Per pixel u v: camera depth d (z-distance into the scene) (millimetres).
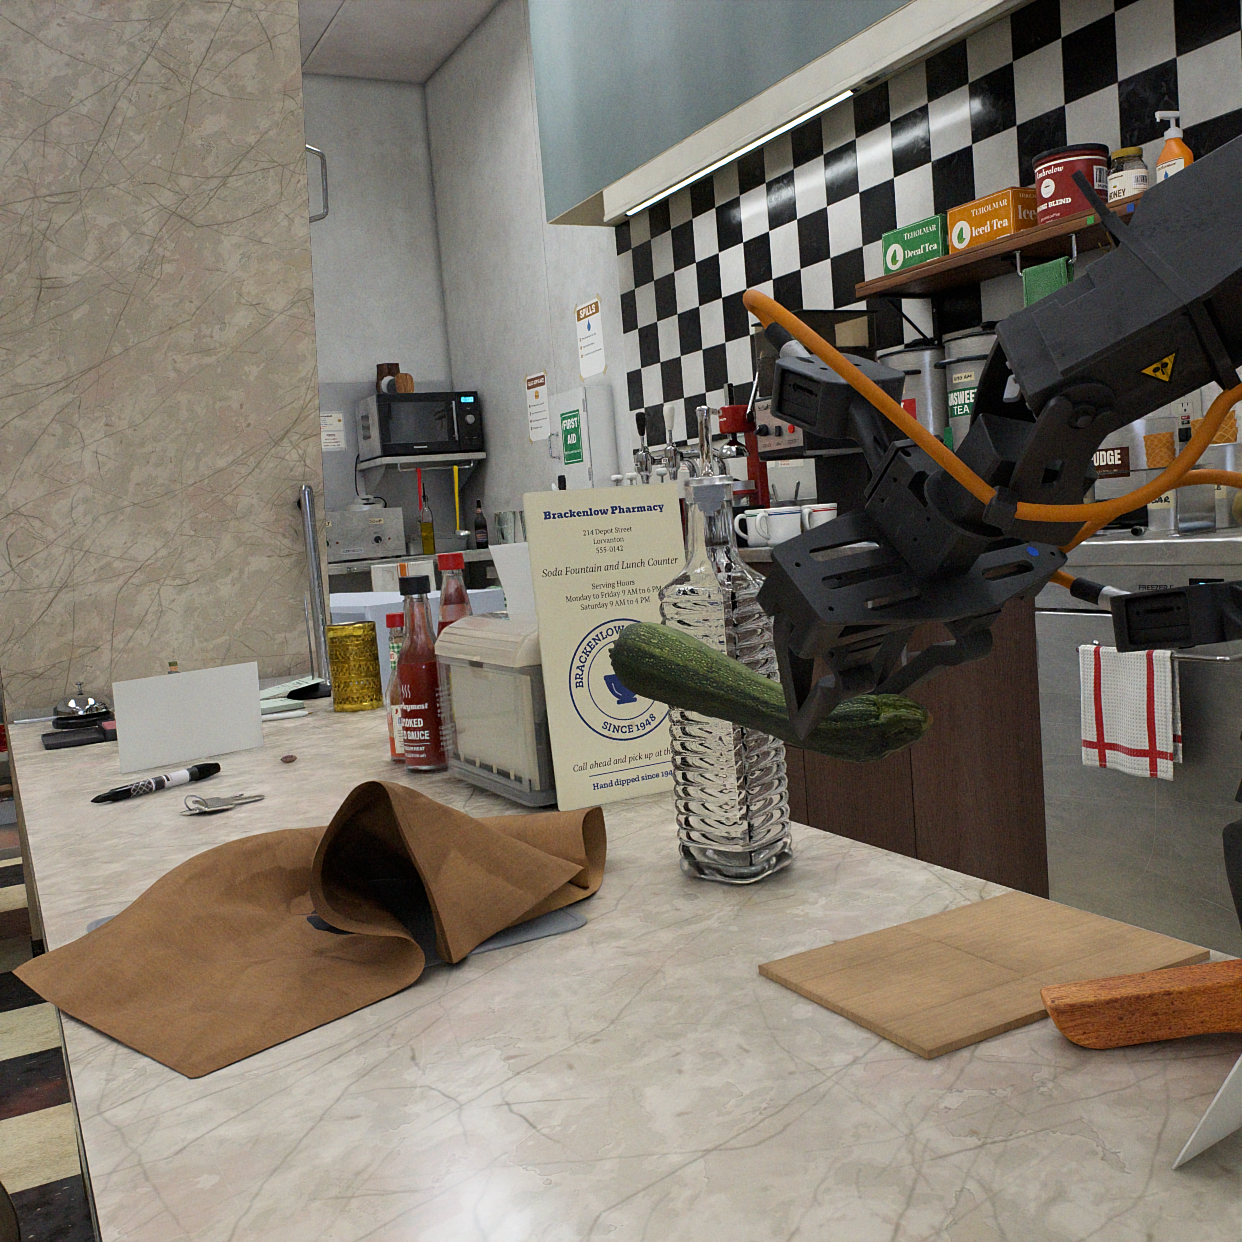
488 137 5436
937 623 2370
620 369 4606
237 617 1995
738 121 3286
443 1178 449
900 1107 474
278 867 796
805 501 3445
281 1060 564
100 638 1902
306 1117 506
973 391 2714
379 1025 596
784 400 557
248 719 1452
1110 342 423
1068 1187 410
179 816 1109
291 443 1972
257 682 1456
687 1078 513
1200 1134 410
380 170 5975
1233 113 2331
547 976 642
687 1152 454
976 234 2759
